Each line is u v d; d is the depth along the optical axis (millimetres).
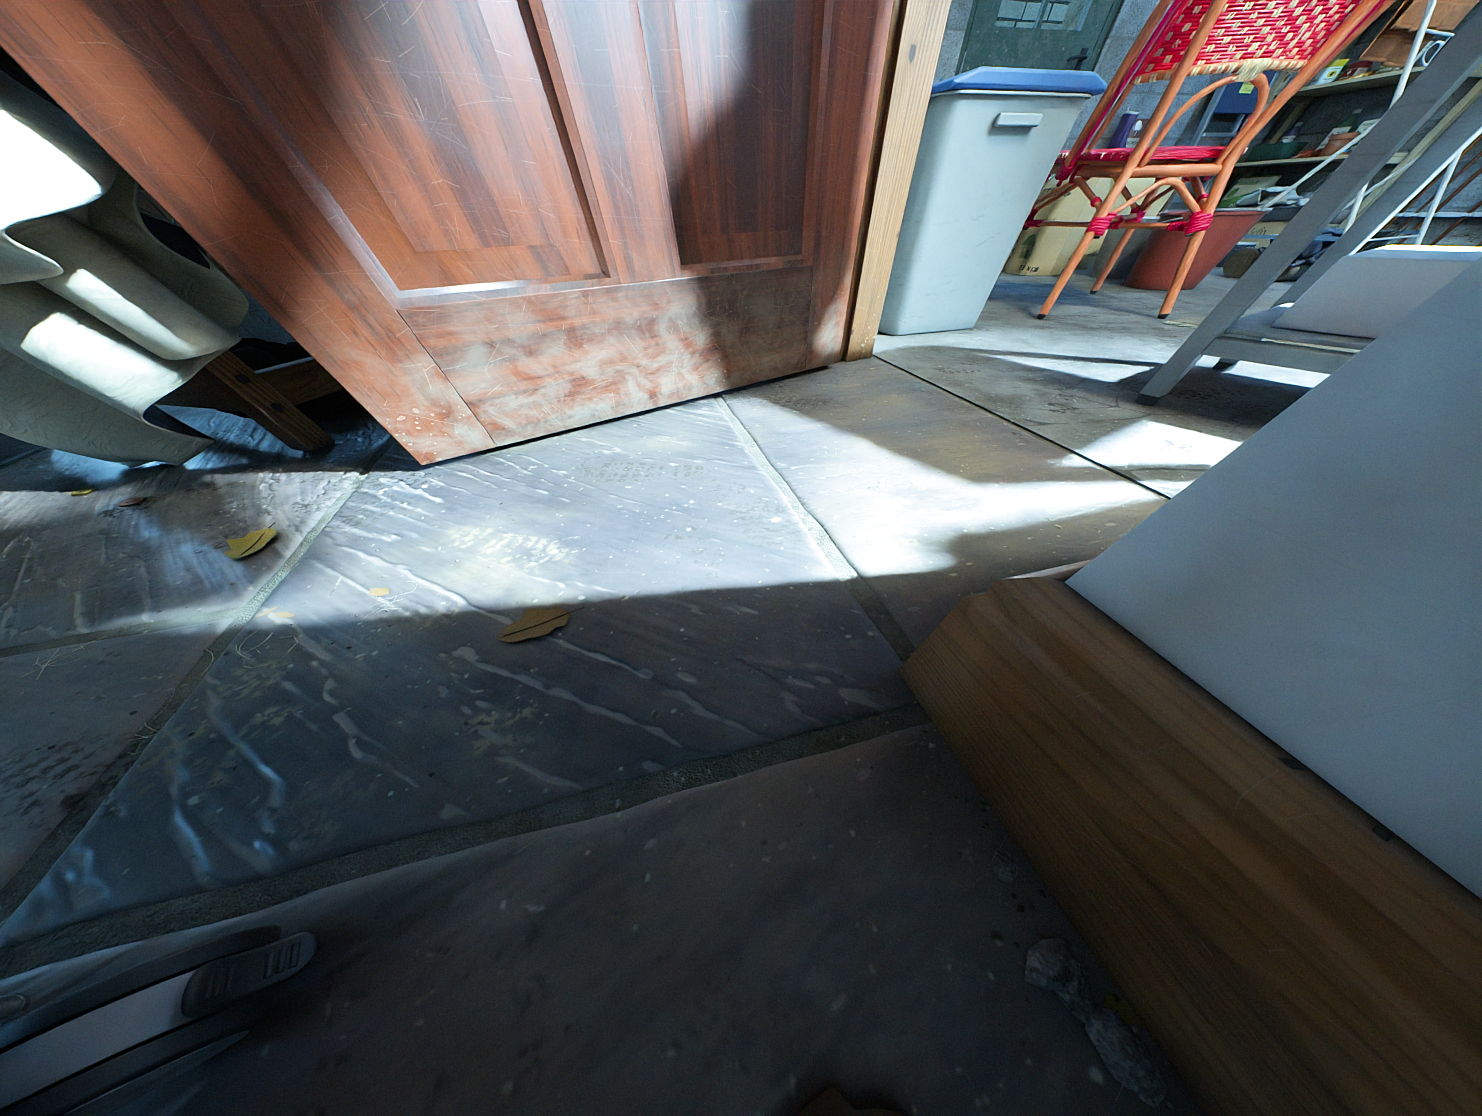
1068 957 192
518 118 402
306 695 310
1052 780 185
